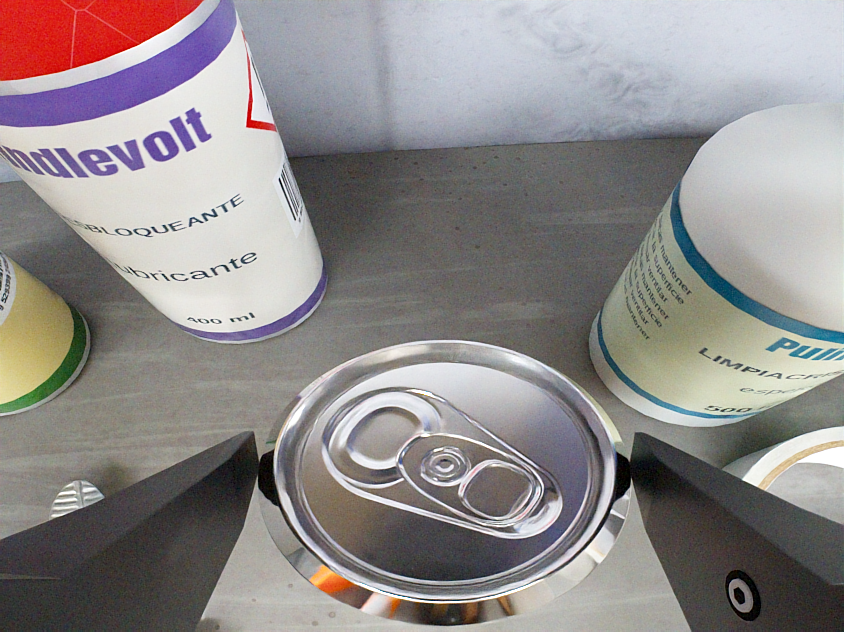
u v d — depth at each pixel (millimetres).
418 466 110
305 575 112
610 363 225
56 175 141
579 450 112
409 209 286
